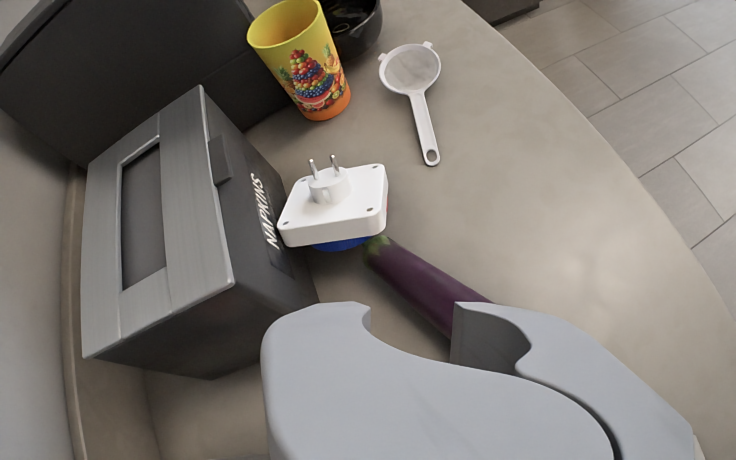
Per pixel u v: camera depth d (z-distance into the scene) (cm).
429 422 5.3
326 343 8.2
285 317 10.5
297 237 32.6
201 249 23.2
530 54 154.3
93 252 26.7
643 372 25.8
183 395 37.0
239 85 43.0
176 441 35.1
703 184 110.7
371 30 43.7
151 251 26.1
